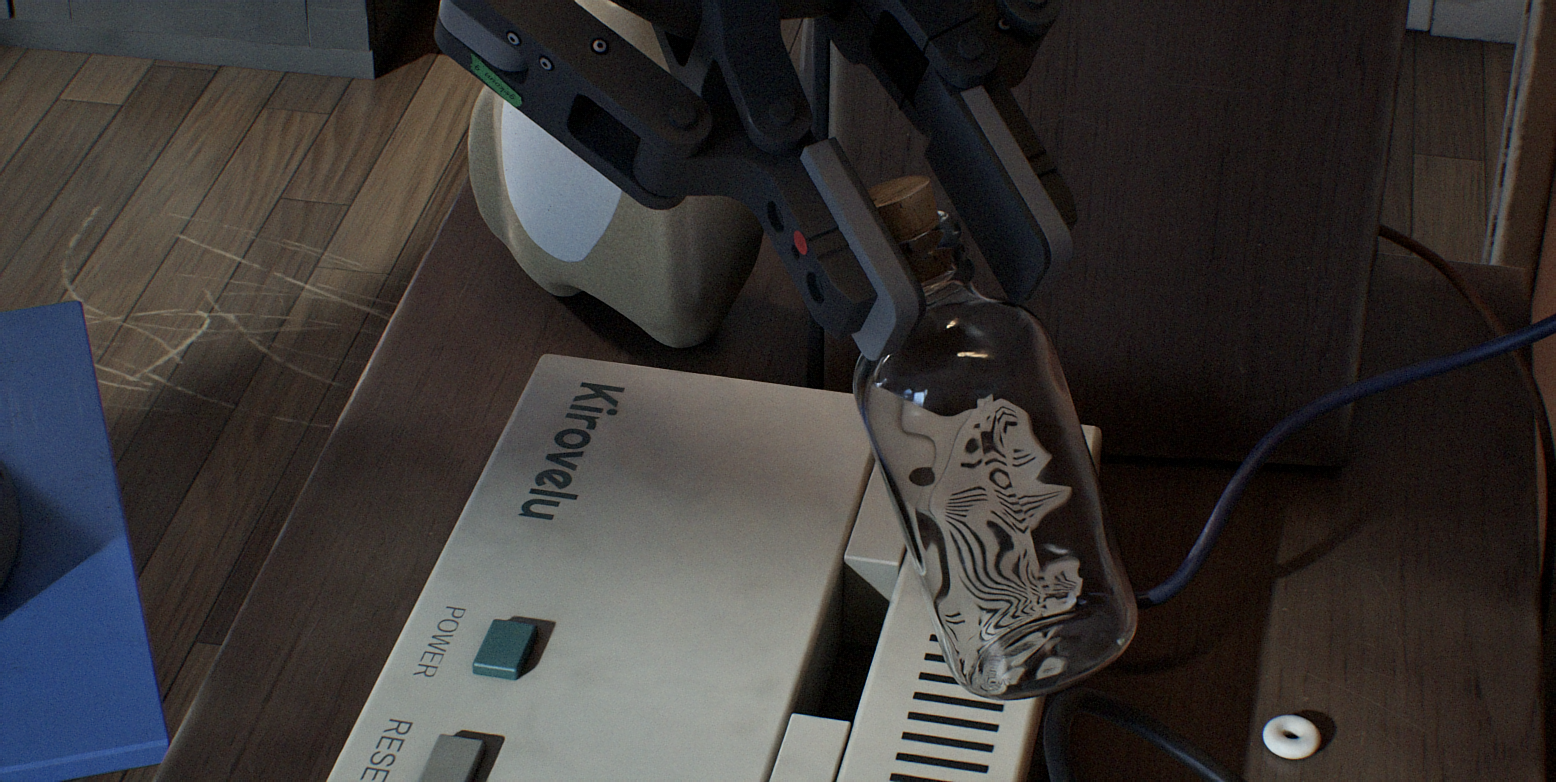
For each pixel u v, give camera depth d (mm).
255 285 2230
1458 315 1148
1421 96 2475
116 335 2175
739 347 1127
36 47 2526
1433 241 2291
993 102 582
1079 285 1027
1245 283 1021
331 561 1020
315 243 2278
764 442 982
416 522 1038
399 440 1078
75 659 1226
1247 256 1015
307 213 2313
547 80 567
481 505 953
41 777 1178
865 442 982
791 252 567
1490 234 1454
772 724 869
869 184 1011
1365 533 1036
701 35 577
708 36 574
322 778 932
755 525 946
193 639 1896
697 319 1107
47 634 1239
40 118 2431
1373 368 1118
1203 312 1029
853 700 930
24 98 2458
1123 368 1044
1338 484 1059
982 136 573
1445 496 1054
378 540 1030
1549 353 1335
